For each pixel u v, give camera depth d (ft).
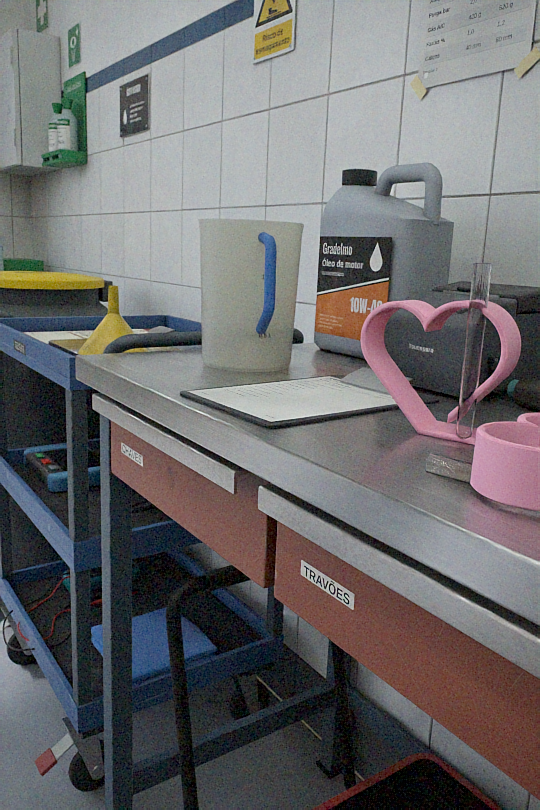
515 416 2.253
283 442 1.826
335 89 4.143
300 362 3.157
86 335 5.119
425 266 3.083
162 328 5.411
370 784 3.452
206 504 2.375
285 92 4.555
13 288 5.788
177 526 4.105
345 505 1.577
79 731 4.009
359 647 1.747
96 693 4.278
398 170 3.187
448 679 1.500
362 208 3.197
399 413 2.222
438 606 1.372
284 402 2.259
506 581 1.219
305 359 3.251
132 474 2.915
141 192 6.567
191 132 5.655
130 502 3.250
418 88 3.590
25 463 5.283
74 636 3.901
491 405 2.407
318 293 3.507
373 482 1.537
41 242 9.390
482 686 1.422
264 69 4.728
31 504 4.413
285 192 4.657
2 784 4.361
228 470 2.030
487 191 3.307
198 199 5.660
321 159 4.311
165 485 2.645
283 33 4.484
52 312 5.846
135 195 6.688
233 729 3.991
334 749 4.516
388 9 3.729
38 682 5.382
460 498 1.459
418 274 3.071
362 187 3.366
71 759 4.597
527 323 2.545
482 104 3.285
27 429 5.712
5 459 5.313
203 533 2.414
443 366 2.495
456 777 3.524
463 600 1.318
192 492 2.457
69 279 5.955
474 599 1.314
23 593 5.447
